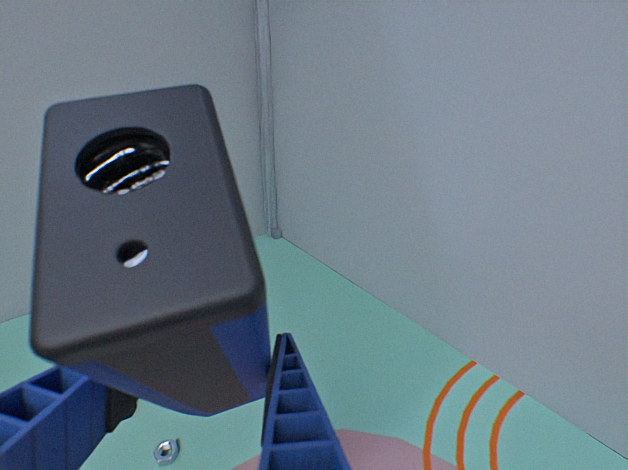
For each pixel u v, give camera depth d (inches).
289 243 29.45
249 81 24.92
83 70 18.64
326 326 20.75
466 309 18.02
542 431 15.09
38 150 18.65
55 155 2.66
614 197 11.97
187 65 21.90
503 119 14.03
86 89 19.03
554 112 12.62
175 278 2.23
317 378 17.46
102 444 14.29
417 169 17.88
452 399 16.49
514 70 13.22
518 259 15.20
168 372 2.91
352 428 15.16
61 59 17.87
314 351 19.02
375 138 19.39
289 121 24.92
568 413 15.39
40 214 2.39
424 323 20.55
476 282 17.13
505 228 15.26
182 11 20.61
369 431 15.05
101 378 2.49
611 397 13.83
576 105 12.05
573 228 13.22
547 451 14.31
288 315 21.55
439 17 14.79
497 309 16.66
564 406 15.44
